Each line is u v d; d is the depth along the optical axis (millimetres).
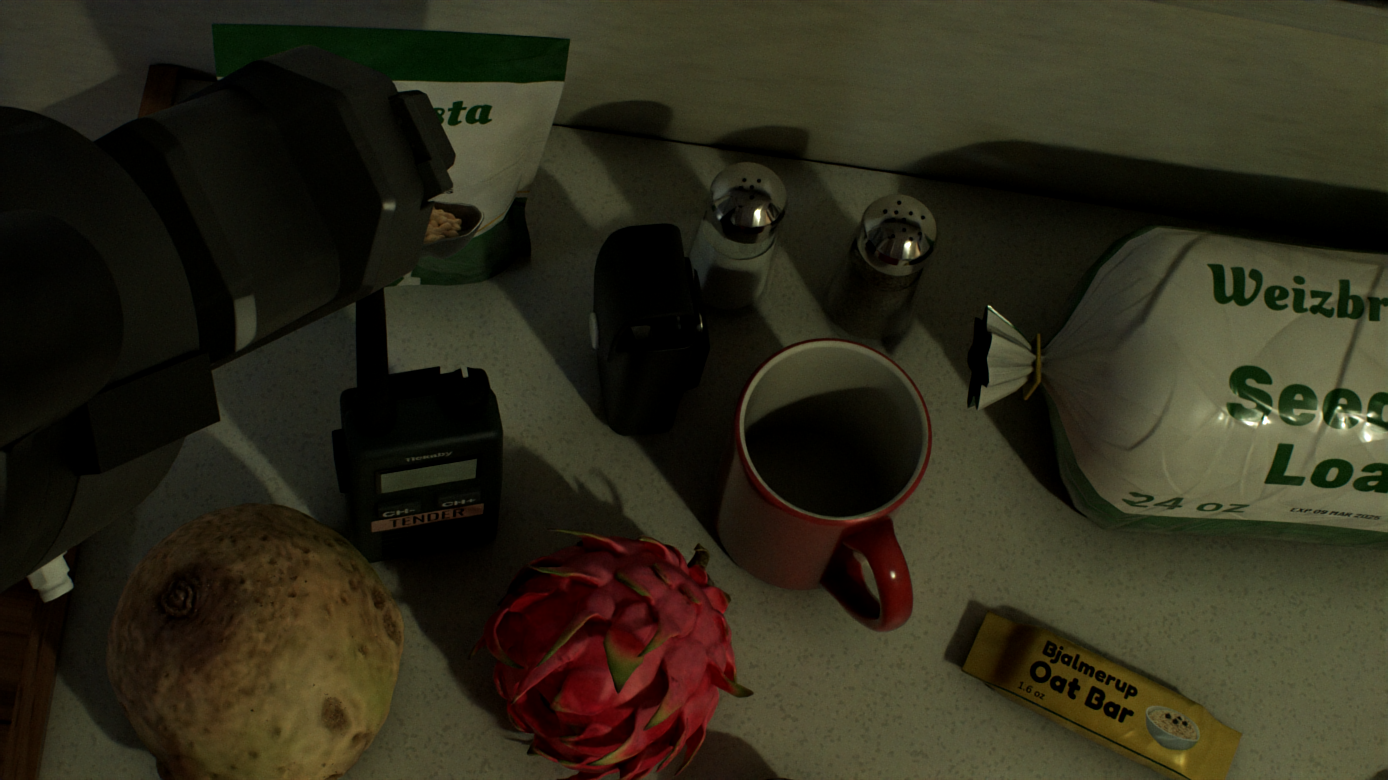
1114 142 1014
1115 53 945
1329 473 916
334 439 861
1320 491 925
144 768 910
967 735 957
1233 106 974
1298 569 1004
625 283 890
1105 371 917
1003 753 956
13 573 387
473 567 960
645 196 1036
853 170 1054
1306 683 984
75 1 981
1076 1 912
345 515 962
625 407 956
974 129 1016
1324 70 938
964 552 989
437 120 545
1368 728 979
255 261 441
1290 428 904
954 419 1012
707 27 960
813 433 994
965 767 952
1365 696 985
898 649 968
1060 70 963
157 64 1027
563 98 1026
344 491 882
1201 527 969
